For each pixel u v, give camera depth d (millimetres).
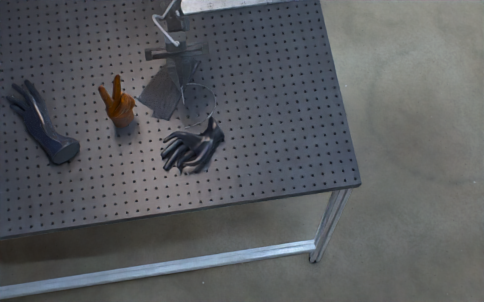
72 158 1875
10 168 1864
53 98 1936
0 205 1829
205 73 1964
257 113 1923
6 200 1834
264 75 1963
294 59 1981
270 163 1874
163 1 1757
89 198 1837
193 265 2462
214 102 1934
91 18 2022
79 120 1913
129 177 1858
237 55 1984
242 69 1969
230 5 2027
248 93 1944
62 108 1925
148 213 1824
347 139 1899
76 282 2439
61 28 2010
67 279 2442
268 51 1989
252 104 1932
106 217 1820
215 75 1962
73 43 1994
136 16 2025
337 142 1897
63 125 1908
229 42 1998
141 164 1870
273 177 1860
